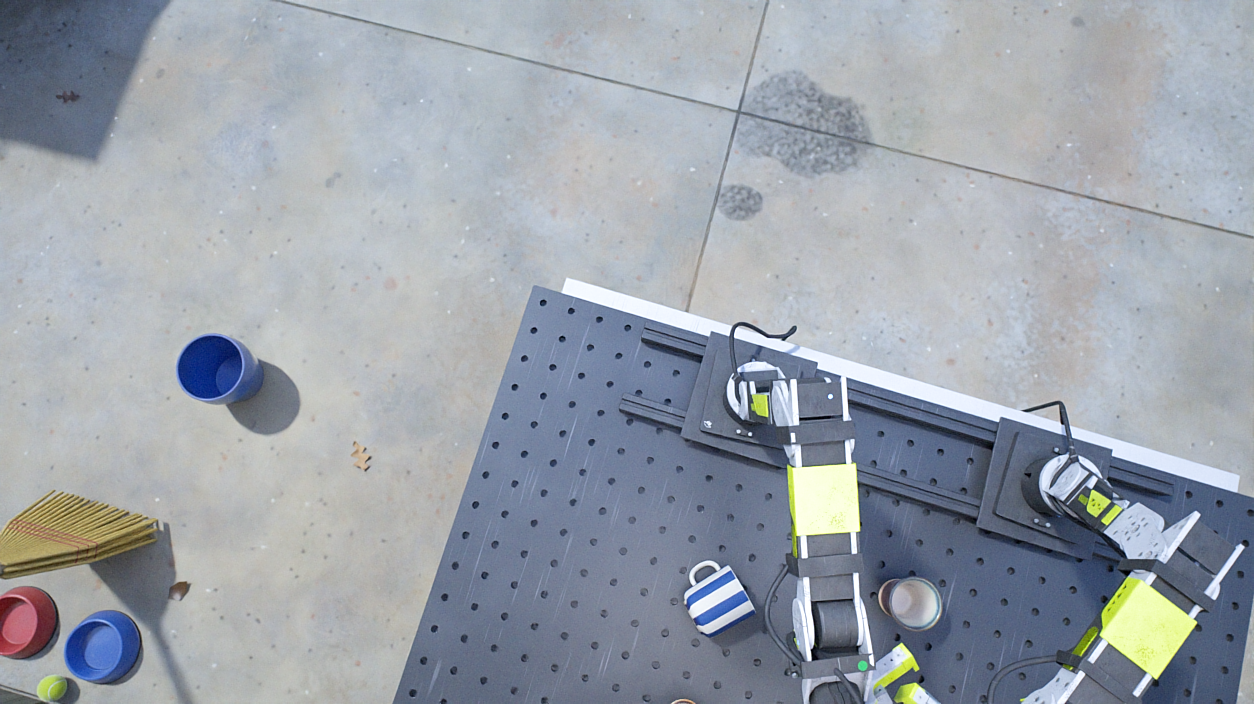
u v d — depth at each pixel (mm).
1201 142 2430
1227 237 2375
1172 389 2295
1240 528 1351
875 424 1387
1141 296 2344
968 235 2382
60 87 2489
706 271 2367
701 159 2431
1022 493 1313
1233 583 1335
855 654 921
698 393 1362
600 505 1366
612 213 2402
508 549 1354
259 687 2166
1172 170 2414
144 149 2449
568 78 2482
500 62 2493
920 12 2514
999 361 2313
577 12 2522
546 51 2499
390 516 2246
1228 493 1362
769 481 1371
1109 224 2385
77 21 2529
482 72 2488
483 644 1326
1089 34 2497
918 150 2431
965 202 2400
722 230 2390
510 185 2420
